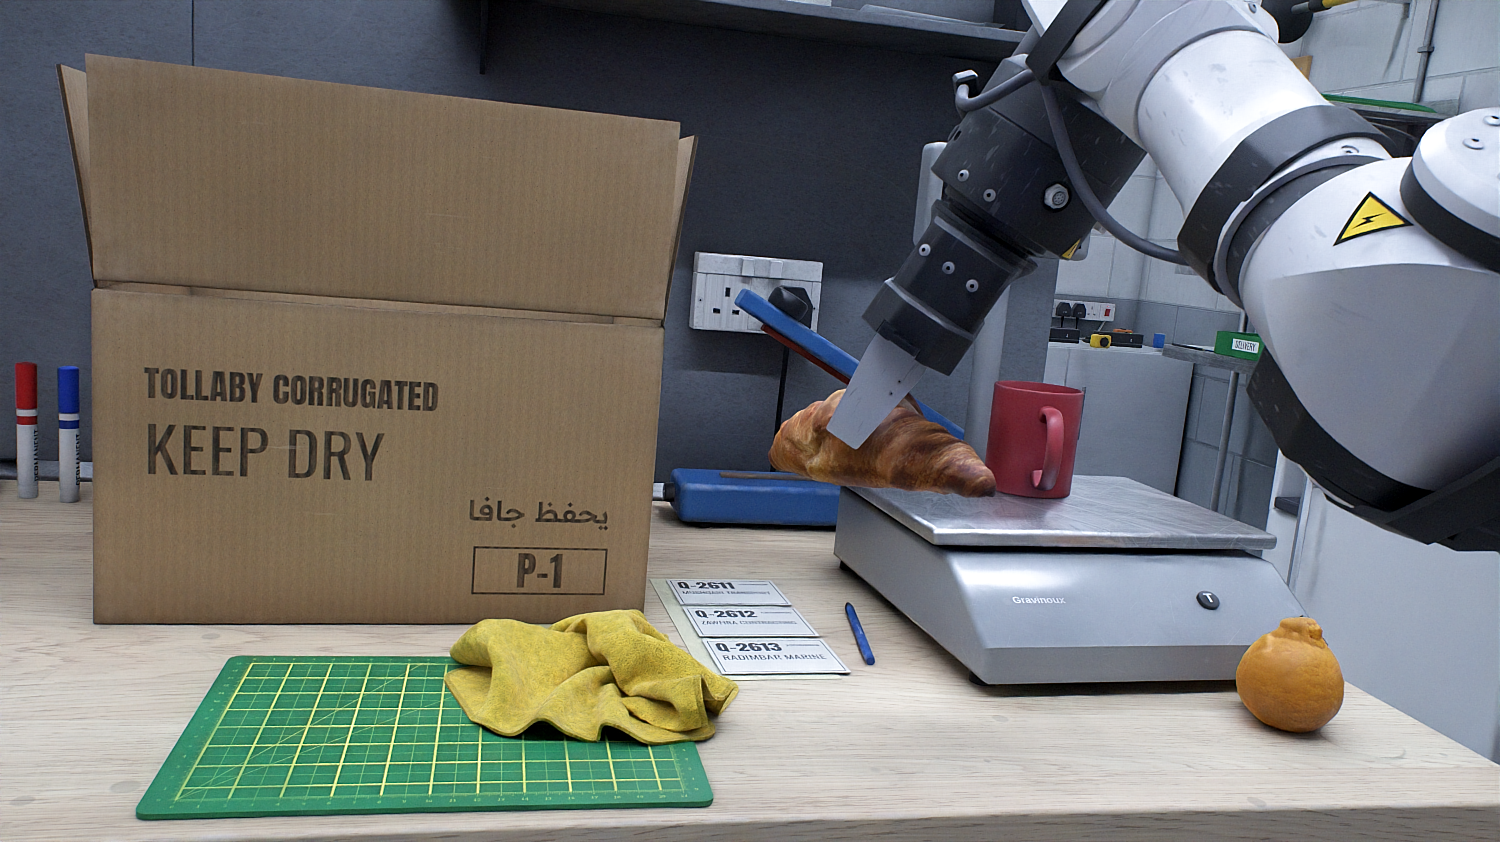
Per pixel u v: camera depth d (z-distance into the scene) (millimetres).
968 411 1194
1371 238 385
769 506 1285
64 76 797
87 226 814
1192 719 860
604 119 862
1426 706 2121
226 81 800
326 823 615
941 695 862
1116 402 3758
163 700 743
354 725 722
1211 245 445
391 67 1242
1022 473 1070
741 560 1167
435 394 882
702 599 1026
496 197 858
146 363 832
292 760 671
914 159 1382
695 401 1379
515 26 1261
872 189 1378
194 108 800
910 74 1363
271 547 875
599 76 1289
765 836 661
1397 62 3047
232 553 869
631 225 885
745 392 1390
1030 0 570
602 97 1294
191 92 797
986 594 895
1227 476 3631
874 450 633
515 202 862
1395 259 374
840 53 1341
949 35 1228
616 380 911
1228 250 442
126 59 784
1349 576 2314
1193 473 3801
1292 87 461
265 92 807
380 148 832
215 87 799
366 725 723
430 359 876
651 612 988
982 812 690
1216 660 910
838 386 1413
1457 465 400
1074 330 3875
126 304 822
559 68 1279
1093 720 841
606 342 904
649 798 662
